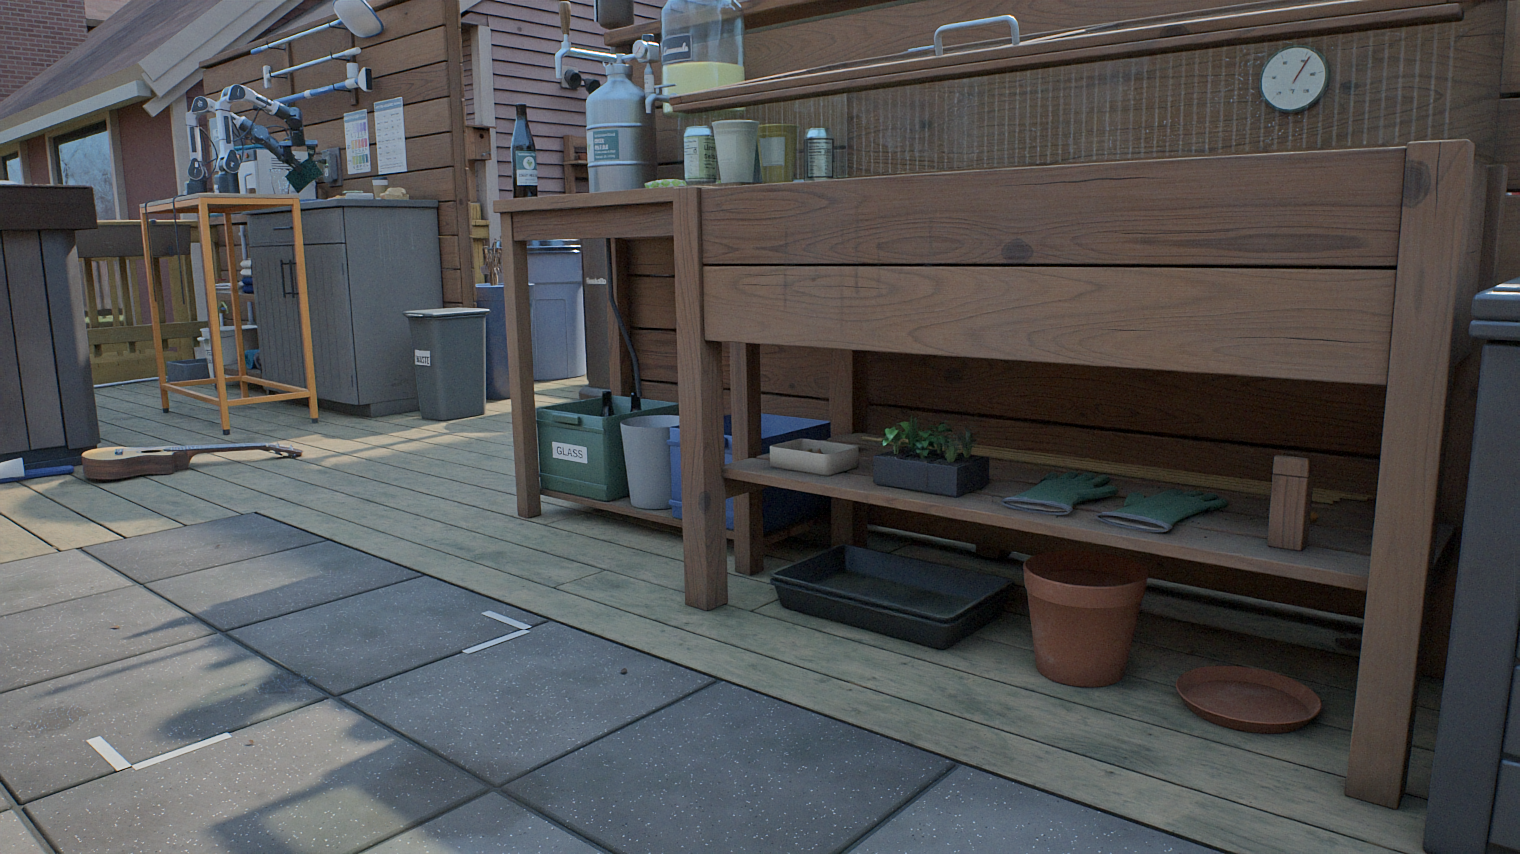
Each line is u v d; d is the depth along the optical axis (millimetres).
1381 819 1179
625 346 2807
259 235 4556
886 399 2312
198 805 1258
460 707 1536
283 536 2484
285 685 1617
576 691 1588
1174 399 1891
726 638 1793
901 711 1498
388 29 4457
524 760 1373
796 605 1908
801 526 2264
